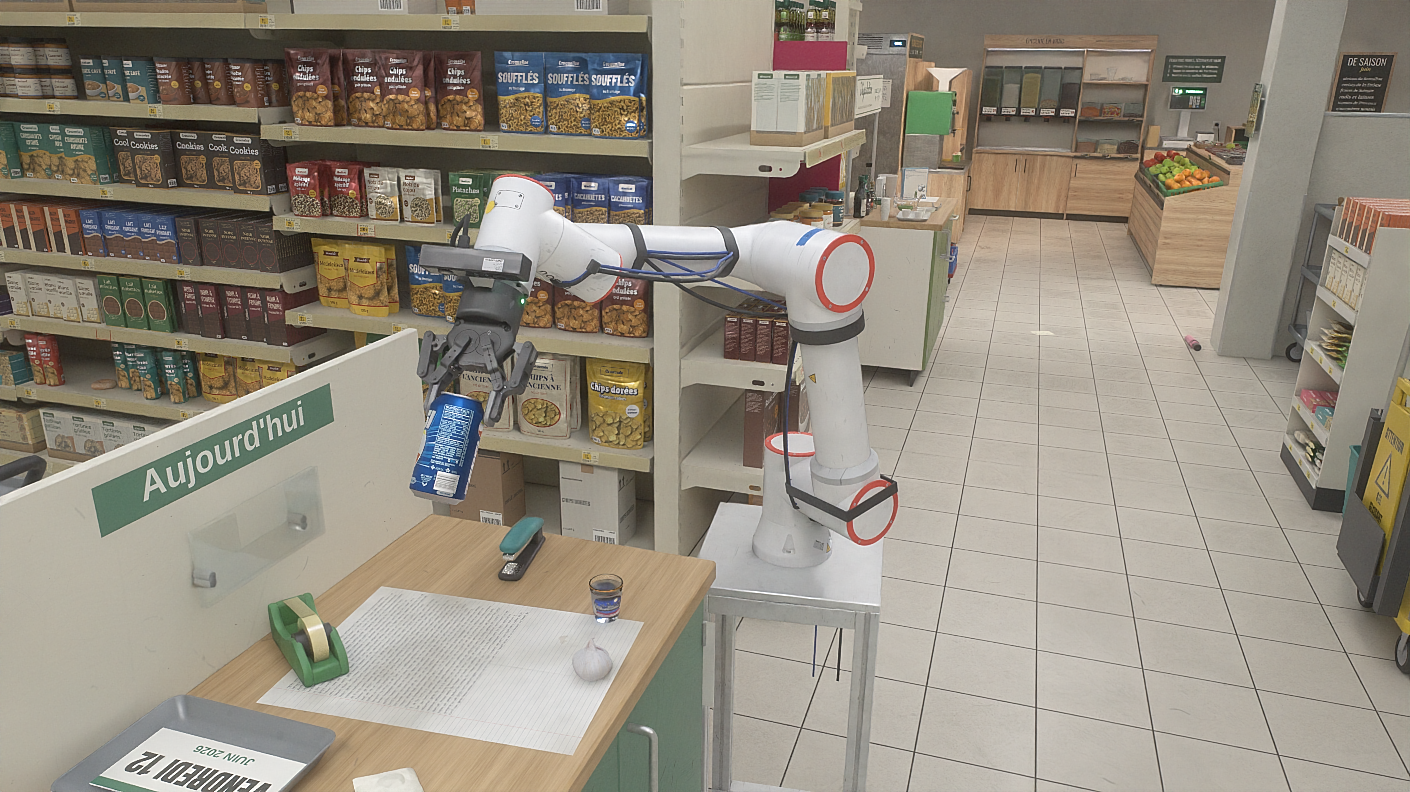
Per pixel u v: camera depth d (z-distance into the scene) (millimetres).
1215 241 7770
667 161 2759
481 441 3270
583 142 2835
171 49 3708
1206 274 7863
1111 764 2525
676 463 3052
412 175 3093
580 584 1525
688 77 2750
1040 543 3681
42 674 1055
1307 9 5428
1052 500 4045
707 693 1730
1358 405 3828
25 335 3821
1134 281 8180
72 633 1084
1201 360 6006
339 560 1515
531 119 2971
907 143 9279
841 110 3262
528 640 1376
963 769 2497
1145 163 9768
